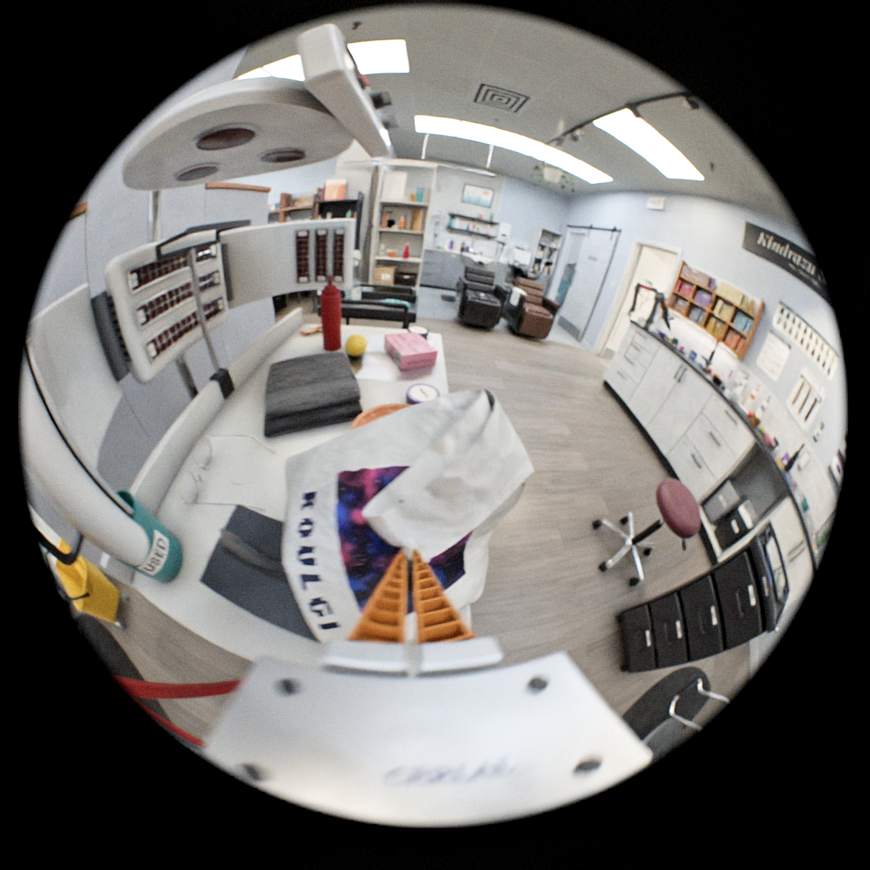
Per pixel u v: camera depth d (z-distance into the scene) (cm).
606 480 144.6
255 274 47.1
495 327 344.4
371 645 5.5
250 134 9.5
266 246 45.0
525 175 316.8
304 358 51.1
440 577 20.2
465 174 348.1
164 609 11.0
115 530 5.2
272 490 30.2
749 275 64.5
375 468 17.7
